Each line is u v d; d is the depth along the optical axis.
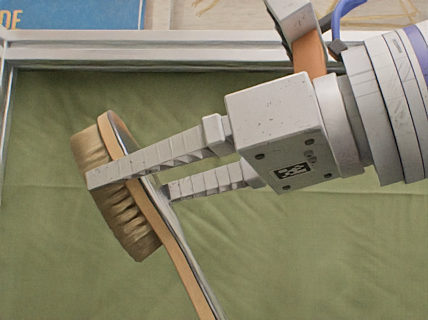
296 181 0.462
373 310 0.722
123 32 0.775
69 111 0.811
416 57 0.379
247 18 3.325
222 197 0.768
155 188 0.444
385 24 3.177
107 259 0.761
